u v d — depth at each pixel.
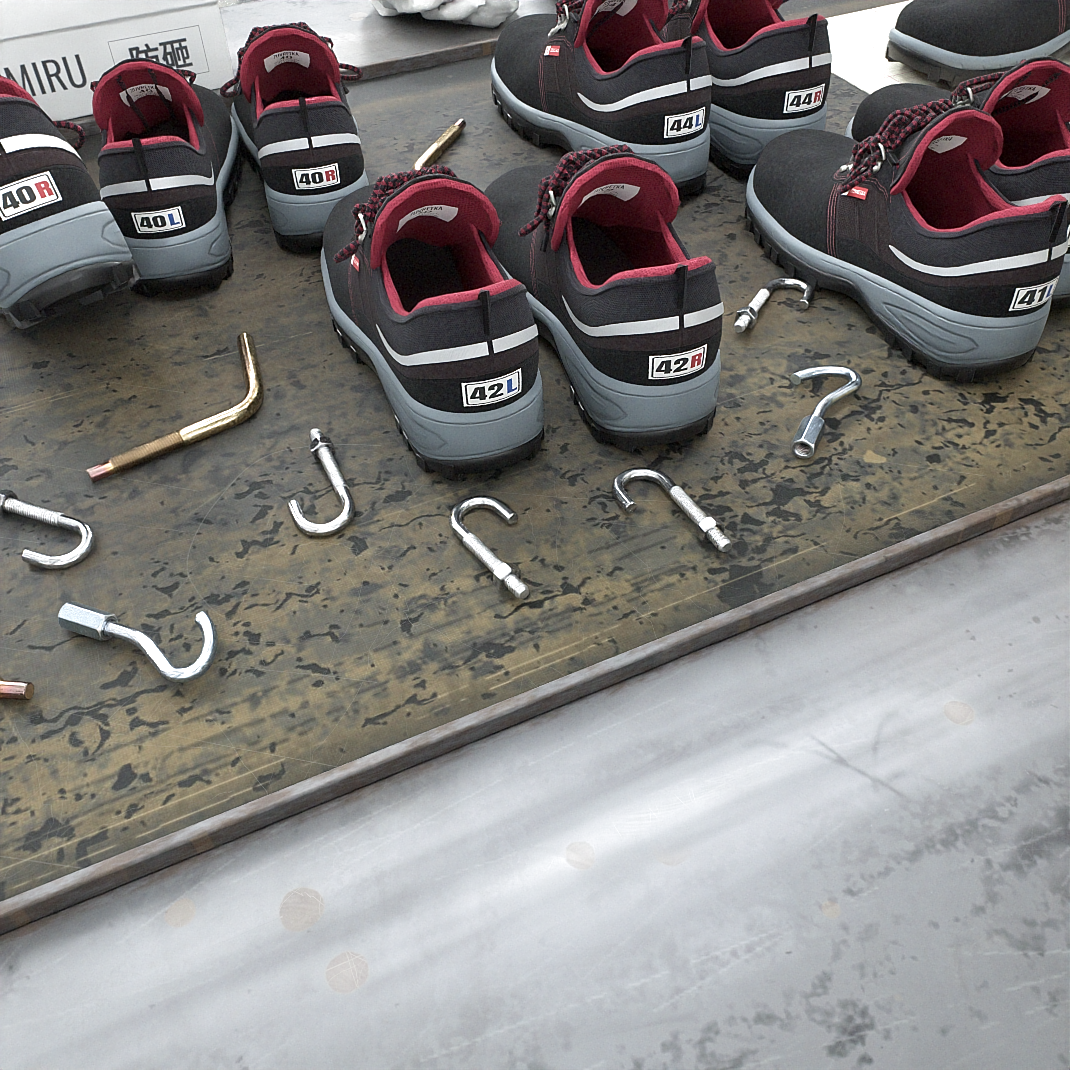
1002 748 0.505
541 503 0.635
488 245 0.656
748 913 0.450
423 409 0.617
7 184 0.578
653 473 0.642
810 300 0.774
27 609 0.584
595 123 0.878
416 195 0.615
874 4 1.227
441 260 0.790
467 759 0.508
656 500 0.635
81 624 0.558
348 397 0.715
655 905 0.453
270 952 0.443
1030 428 0.675
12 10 0.966
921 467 0.650
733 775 0.498
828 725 0.517
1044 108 0.769
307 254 0.851
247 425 0.696
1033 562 0.591
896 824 0.478
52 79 1.019
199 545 0.617
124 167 0.735
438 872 0.467
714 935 0.443
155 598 0.587
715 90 0.908
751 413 0.692
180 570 0.602
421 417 0.622
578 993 0.428
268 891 0.462
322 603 0.582
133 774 0.506
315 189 0.806
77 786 0.502
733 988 0.428
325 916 0.453
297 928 0.450
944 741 0.509
